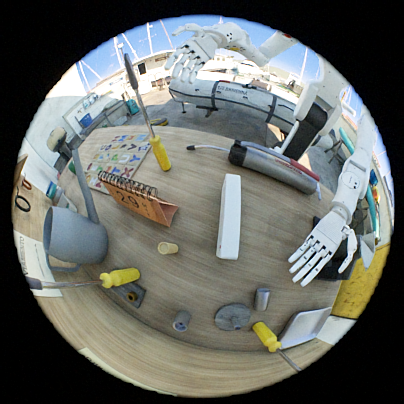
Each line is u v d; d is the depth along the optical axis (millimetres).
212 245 241
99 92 991
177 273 220
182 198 279
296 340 99
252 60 182
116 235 248
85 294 124
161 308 189
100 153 356
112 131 430
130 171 308
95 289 170
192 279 216
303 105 257
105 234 237
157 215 218
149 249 238
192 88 927
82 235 155
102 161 335
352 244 78
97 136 441
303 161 1491
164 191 287
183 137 359
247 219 258
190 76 127
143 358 55
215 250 237
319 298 158
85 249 157
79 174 144
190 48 70
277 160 252
